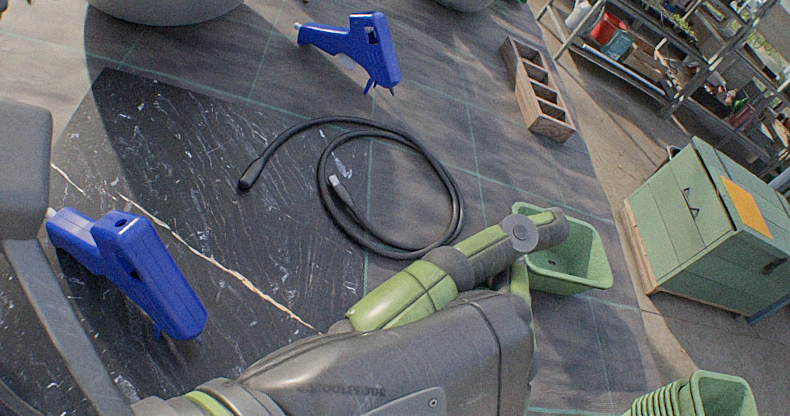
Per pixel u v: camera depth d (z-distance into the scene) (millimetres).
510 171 672
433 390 146
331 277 447
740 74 5107
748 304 2108
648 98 3572
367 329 155
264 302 403
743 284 1936
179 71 515
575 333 543
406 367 145
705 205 1773
